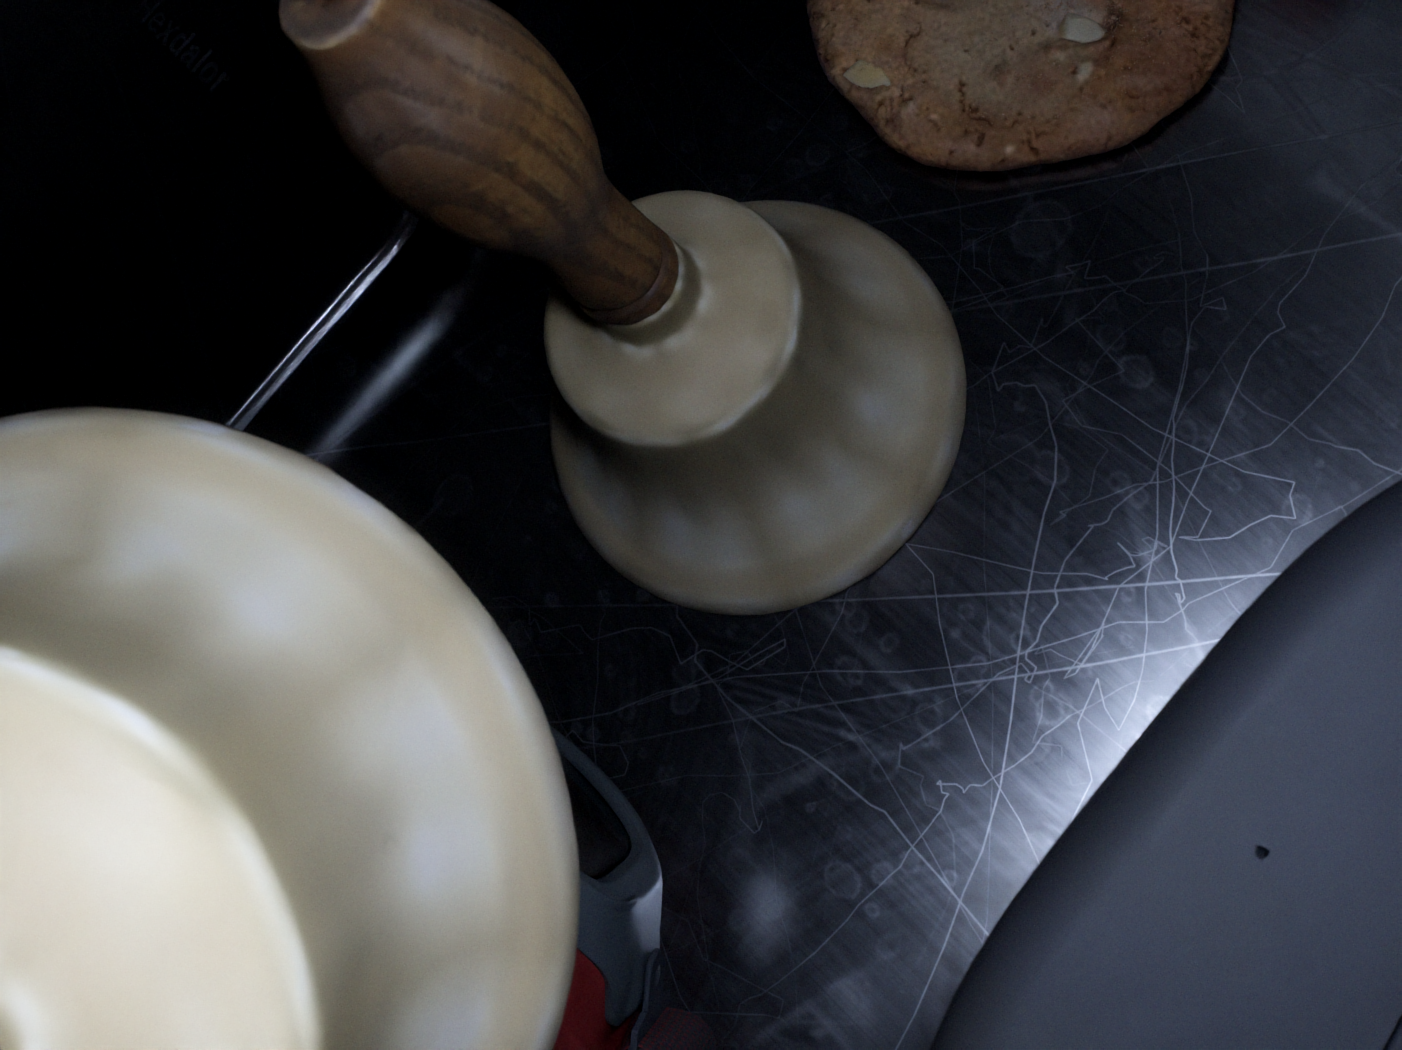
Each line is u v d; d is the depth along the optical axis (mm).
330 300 316
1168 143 286
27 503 116
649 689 295
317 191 323
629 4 330
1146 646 268
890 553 284
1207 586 267
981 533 282
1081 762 267
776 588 284
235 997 77
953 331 288
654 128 321
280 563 119
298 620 115
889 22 298
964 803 272
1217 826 118
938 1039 125
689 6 325
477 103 166
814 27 306
